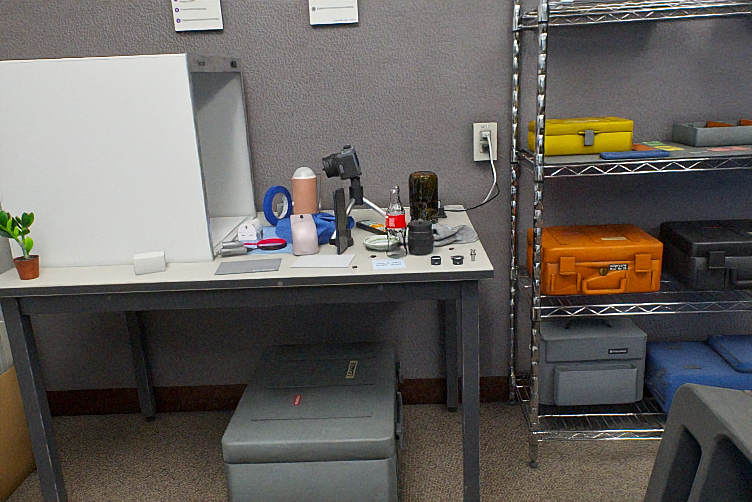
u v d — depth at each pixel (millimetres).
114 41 1977
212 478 1930
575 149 1788
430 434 2101
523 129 2017
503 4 1916
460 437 2076
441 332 2219
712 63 1948
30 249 1497
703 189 2055
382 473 1608
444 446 2031
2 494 1871
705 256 1793
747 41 1928
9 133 1503
